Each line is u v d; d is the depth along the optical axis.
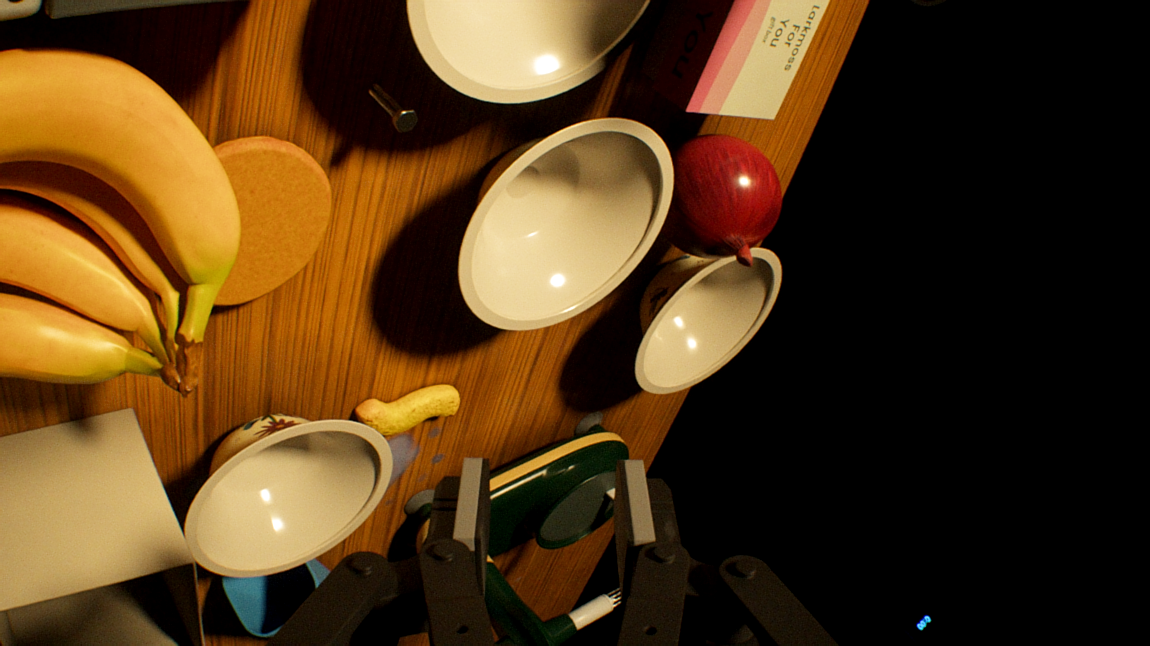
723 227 0.496
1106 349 1.849
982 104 2.527
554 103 0.451
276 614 0.571
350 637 0.176
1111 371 1.779
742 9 0.417
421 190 0.437
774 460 2.779
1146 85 1.640
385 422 0.522
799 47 0.465
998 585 2.152
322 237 0.401
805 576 2.744
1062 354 1.888
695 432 3.160
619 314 0.621
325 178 0.381
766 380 2.752
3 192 0.291
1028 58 2.346
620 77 0.466
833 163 2.353
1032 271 2.063
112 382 0.390
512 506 0.634
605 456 0.656
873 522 2.495
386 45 0.367
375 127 0.394
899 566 2.474
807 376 2.618
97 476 0.366
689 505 3.134
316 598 0.179
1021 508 2.100
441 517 0.216
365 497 0.502
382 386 0.519
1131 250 2.193
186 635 0.426
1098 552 1.845
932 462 2.319
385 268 0.458
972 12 2.462
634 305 0.625
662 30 0.452
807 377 2.618
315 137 0.377
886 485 2.439
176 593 0.423
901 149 2.471
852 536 2.567
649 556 0.197
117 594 0.428
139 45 0.293
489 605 0.590
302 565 0.588
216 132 0.343
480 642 0.164
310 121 0.370
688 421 3.155
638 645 0.164
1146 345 1.980
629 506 0.216
